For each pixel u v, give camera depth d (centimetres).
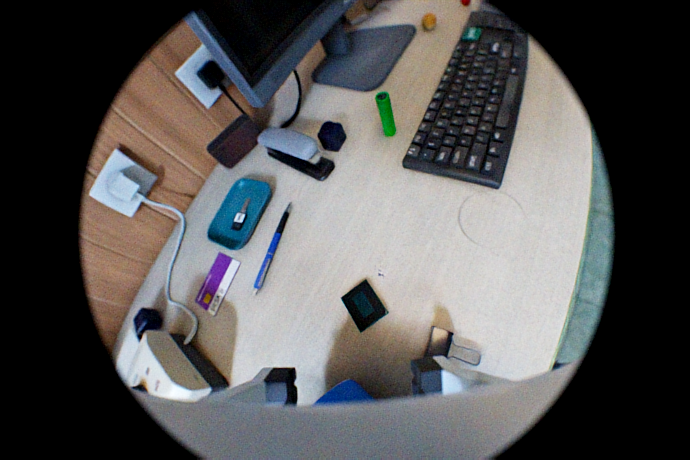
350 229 30.7
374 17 51.7
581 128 25.4
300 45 32.4
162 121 35.9
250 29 25.4
